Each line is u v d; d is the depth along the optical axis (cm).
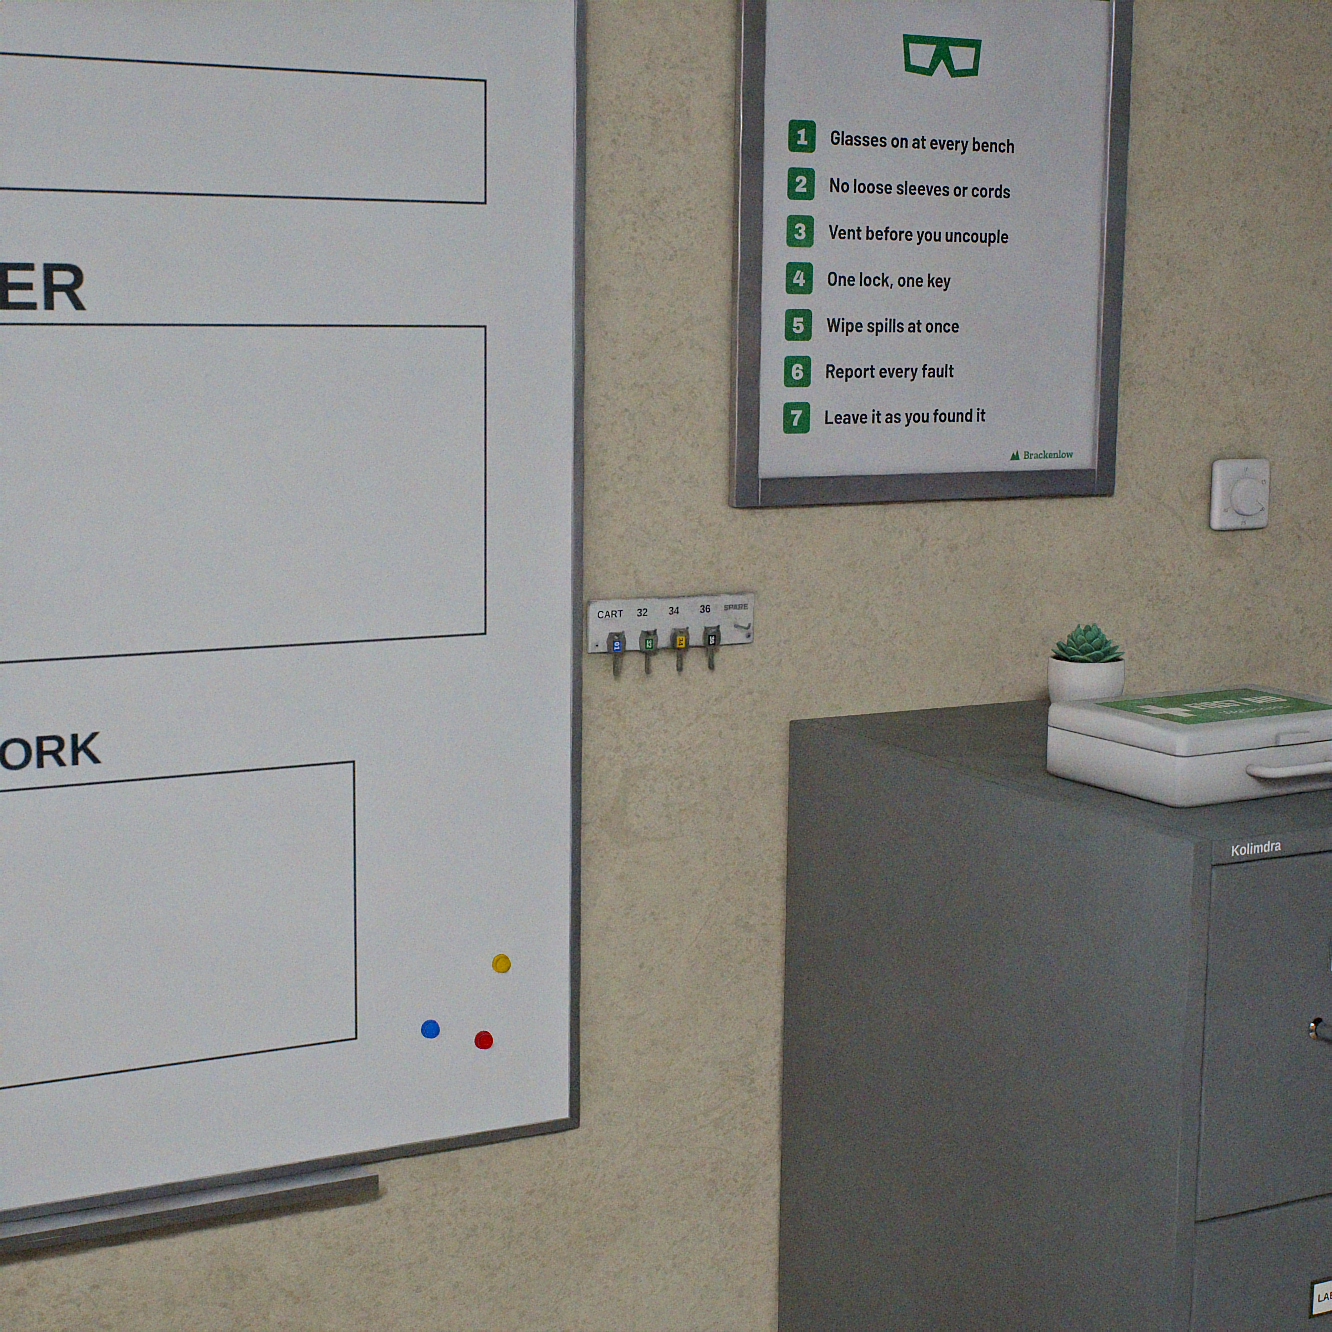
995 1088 231.4
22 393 221.7
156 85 223.6
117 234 223.8
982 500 275.4
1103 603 285.6
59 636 226.4
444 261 239.3
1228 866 206.1
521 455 246.1
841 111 258.9
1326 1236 217.7
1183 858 205.0
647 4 247.3
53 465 224.0
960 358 270.5
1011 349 273.6
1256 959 209.0
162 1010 236.3
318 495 236.5
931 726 258.3
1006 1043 229.4
